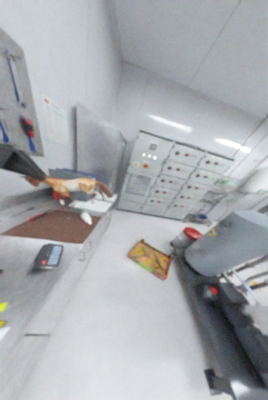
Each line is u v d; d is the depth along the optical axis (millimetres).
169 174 1759
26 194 637
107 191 335
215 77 1184
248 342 587
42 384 482
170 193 1999
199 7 732
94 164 1076
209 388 571
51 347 574
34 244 418
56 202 754
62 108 733
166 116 1620
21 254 372
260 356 541
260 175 2005
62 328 643
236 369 548
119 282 960
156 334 714
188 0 715
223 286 804
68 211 686
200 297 821
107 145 969
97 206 848
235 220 756
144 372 572
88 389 496
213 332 662
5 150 193
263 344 556
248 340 595
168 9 777
